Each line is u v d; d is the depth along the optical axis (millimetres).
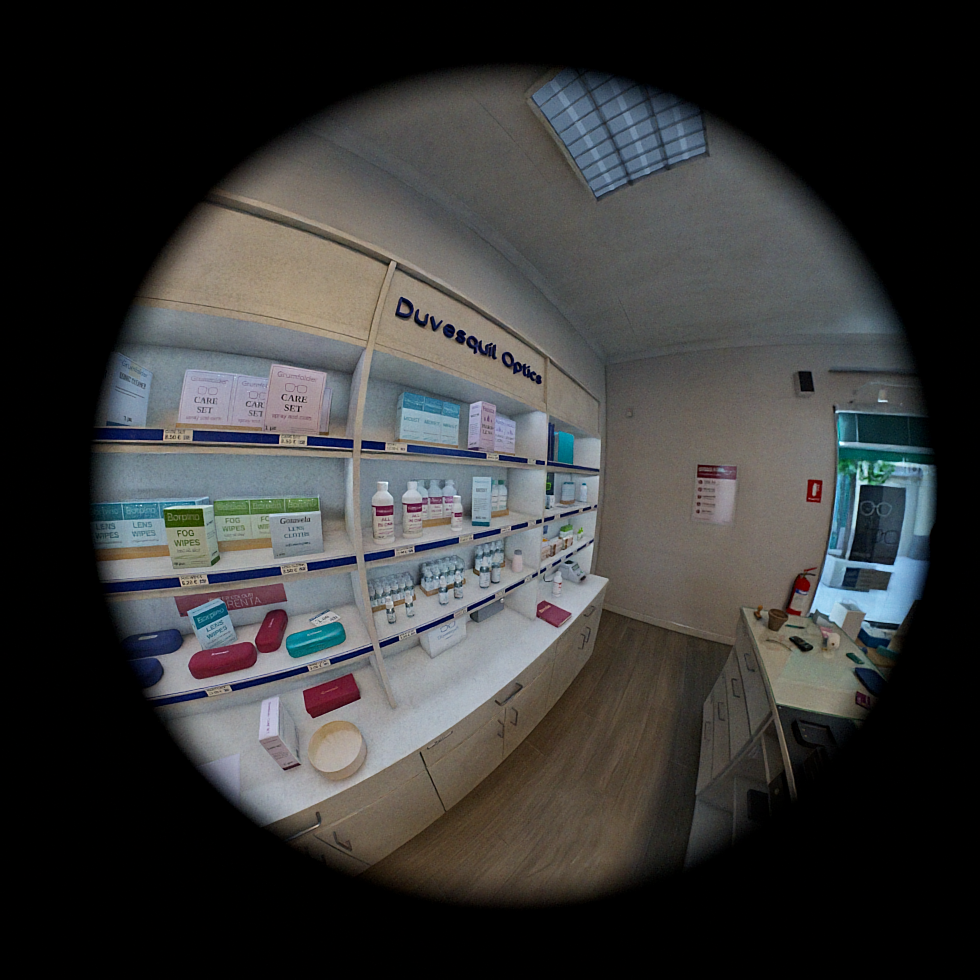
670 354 1869
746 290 819
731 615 1456
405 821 282
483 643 874
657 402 2032
